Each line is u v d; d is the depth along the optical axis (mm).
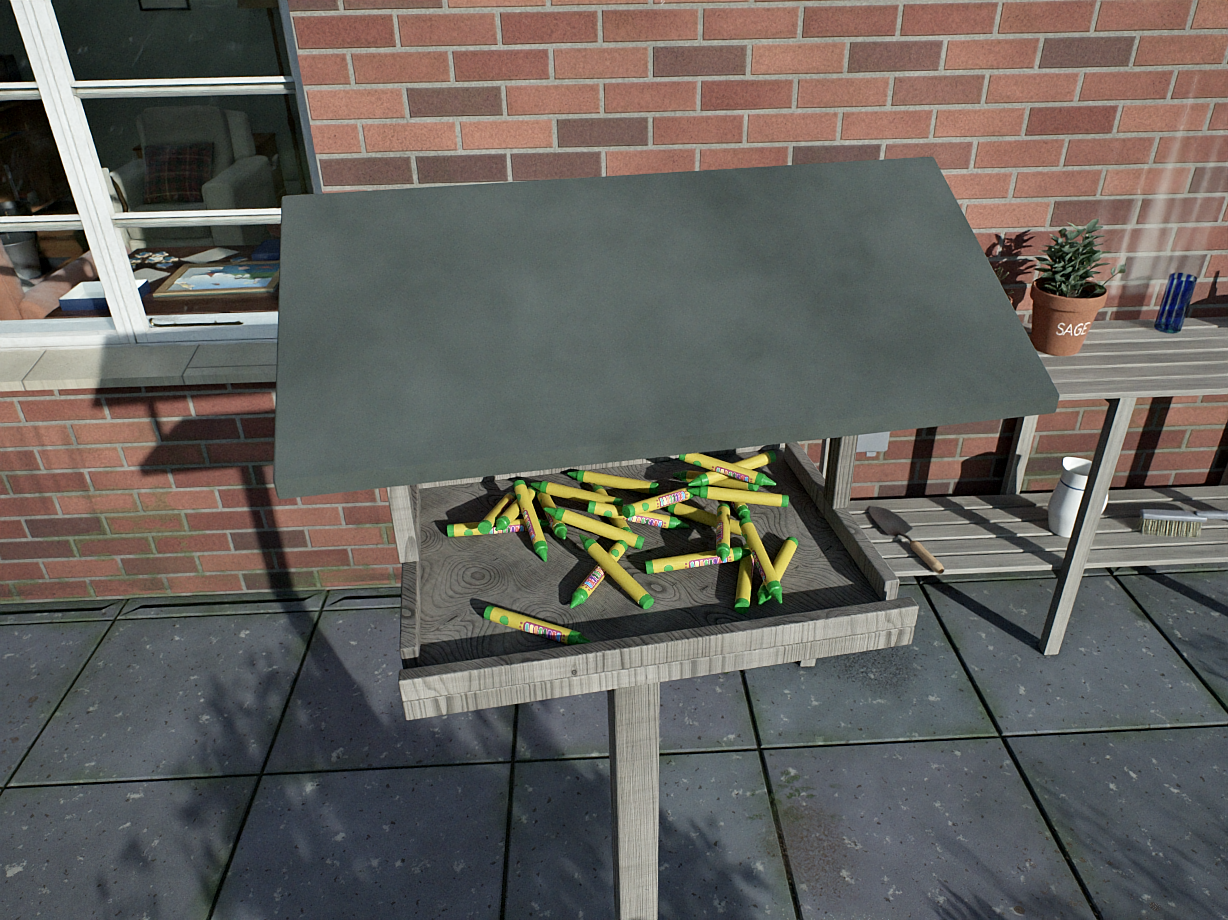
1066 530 2425
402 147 2108
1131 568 2774
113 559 2654
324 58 2003
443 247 623
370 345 572
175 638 2563
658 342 592
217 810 2057
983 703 2312
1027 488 2694
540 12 1979
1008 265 2333
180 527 2610
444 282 606
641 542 840
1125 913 1811
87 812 2058
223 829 2013
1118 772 2111
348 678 2416
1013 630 2539
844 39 2039
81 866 1938
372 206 639
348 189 2150
